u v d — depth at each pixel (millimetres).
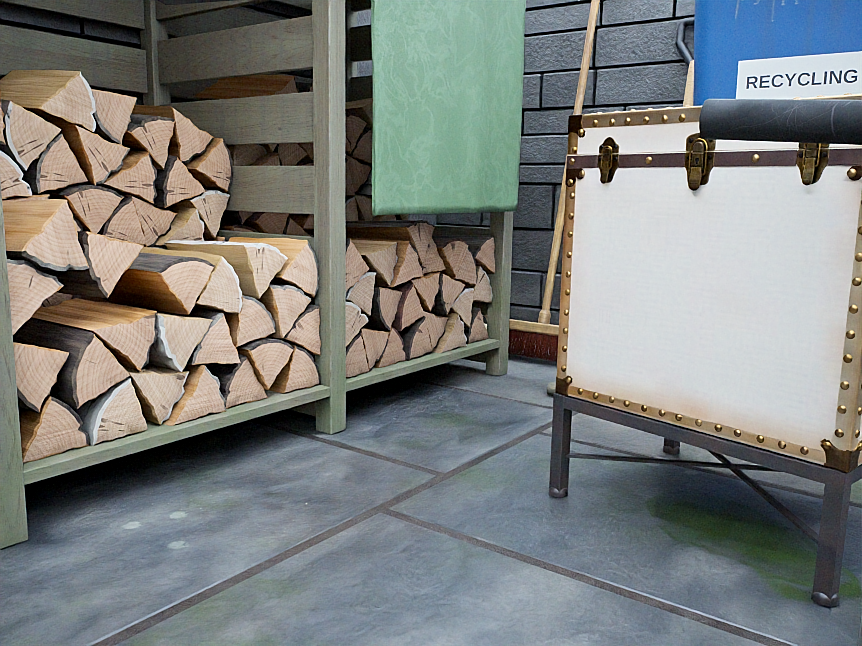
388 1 1454
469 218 2696
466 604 922
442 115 1615
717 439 1023
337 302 1511
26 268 1049
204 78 1653
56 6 1572
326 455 1426
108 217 1415
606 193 1125
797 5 1483
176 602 916
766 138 626
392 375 1683
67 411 1121
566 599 938
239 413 1345
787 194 925
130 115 1520
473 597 938
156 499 1212
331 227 1473
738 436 1003
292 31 1480
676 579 992
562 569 1016
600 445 1518
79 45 1619
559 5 2424
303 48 1469
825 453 920
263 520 1143
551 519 1166
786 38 1504
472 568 1010
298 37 1473
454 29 1624
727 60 1575
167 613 894
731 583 985
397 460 1412
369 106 1955
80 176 1371
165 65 1727
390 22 1467
